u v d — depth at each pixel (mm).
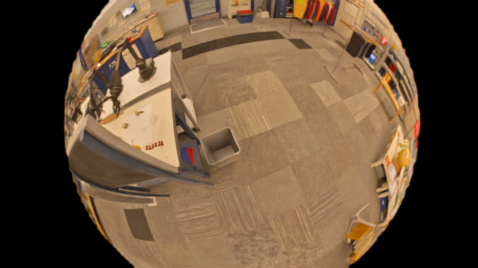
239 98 1900
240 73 2143
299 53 2485
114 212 989
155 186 1318
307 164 1455
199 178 1399
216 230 1121
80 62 1228
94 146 148
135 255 625
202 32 2988
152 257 755
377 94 2069
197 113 1793
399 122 1687
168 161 608
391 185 752
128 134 673
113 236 646
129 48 635
